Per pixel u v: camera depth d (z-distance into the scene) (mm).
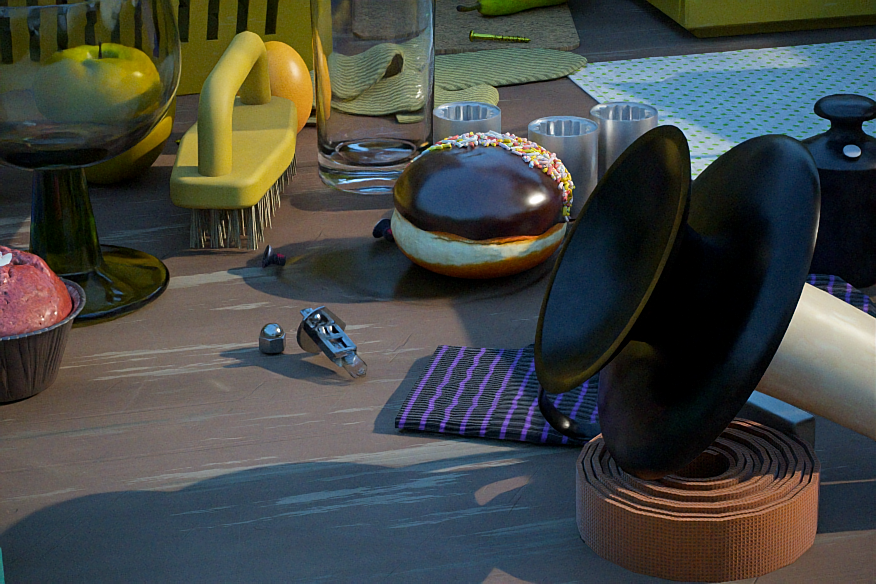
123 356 967
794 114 1286
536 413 888
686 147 750
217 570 785
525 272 1056
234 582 777
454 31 1464
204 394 928
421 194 1026
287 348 973
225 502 835
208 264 1071
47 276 924
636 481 788
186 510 829
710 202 781
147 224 1126
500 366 936
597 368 740
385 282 1042
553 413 862
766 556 774
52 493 843
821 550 793
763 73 1368
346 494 840
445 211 1017
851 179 1009
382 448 877
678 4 1439
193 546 802
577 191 1116
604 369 816
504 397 906
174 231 1116
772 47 1428
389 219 1128
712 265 755
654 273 774
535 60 1390
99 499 838
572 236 818
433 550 797
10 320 901
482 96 1282
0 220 1135
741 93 1328
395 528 813
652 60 1397
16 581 779
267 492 842
